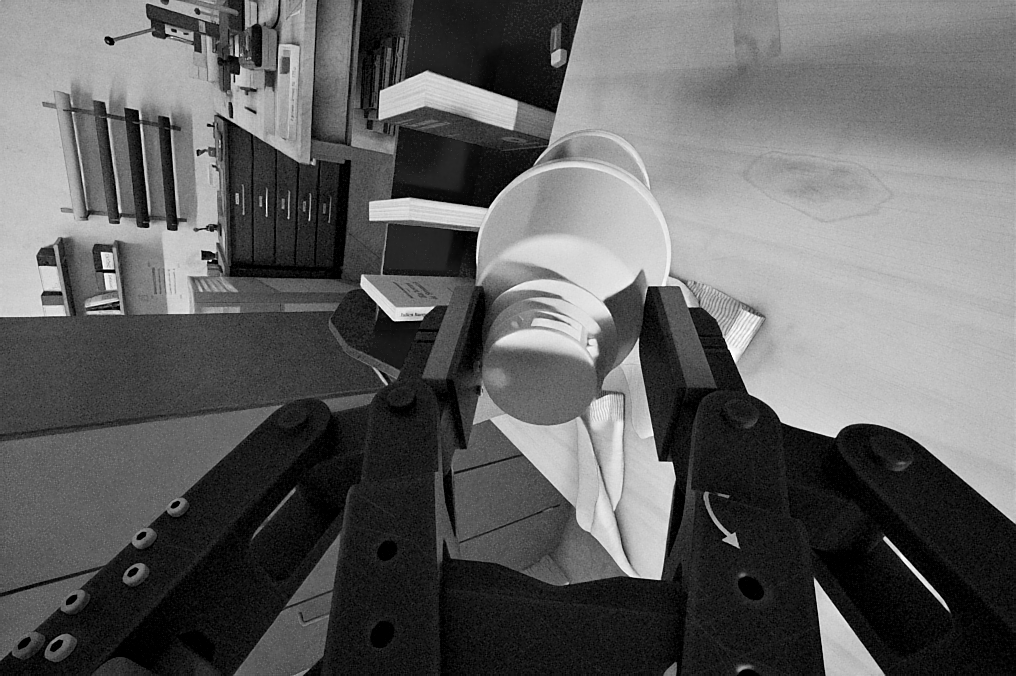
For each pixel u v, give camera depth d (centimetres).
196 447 77.7
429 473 6.3
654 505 34.3
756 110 26.7
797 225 25.3
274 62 141.8
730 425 6.9
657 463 33.8
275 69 143.1
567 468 42.0
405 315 53.3
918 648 6.0
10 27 273.7
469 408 10.0
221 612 6.5
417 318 54.4
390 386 8.3
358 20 126.2
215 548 6.1
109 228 341.3
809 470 6.8
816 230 24.5
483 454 123.1
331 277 387.0
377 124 168.6
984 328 19.6
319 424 7.7
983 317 19.6
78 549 74.4
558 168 13.7
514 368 9.2
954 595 5.1
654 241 12.8
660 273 13.3
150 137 331.1
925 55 20.6
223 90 247.8
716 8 28.2
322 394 88.5
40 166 306.8
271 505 6.9
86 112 305.7
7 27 273.1
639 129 33.3
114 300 345.2
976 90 19.4
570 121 38.9
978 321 19.8
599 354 9.0
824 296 24.4
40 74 288.5
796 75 24.9
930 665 5.5
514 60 60.7
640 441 35.0
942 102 20.3
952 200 20.2
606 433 37.3
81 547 74.5
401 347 68.3
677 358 8.4
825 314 24.4
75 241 333.9
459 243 73.3
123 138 323.4
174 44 316.3
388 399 7.8
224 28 173.8
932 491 5.8
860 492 6.1
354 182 347.3
